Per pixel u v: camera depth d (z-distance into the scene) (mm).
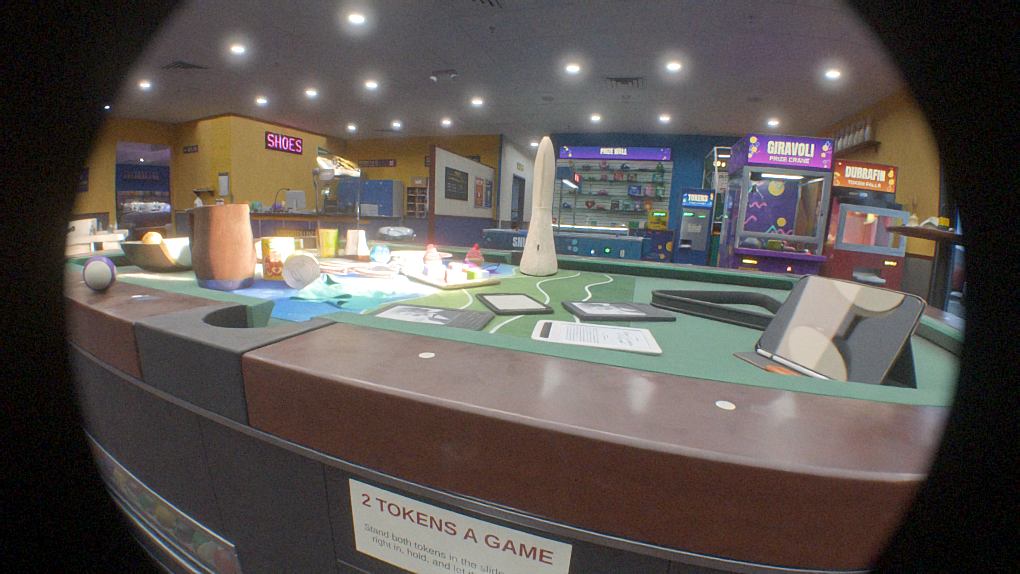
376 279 907
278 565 406
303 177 9010
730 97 5213
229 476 401
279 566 405
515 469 256
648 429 242
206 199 7597
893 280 3387
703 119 6473
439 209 6802
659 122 6971
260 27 3615
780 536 209
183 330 366
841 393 304
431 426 271
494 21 3626
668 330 649
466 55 4501
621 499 236
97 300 459
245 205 760
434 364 331
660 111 6277
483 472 264
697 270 1272
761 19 3052
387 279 923
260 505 391
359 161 10129
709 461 216
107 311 414
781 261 3713
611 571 270
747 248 3786
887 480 185
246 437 375
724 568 240
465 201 7749
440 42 4149
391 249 1632
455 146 9248
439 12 3468
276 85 5564
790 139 3491
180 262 933
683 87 5052
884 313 401
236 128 7166
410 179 9771
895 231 1522
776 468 205
